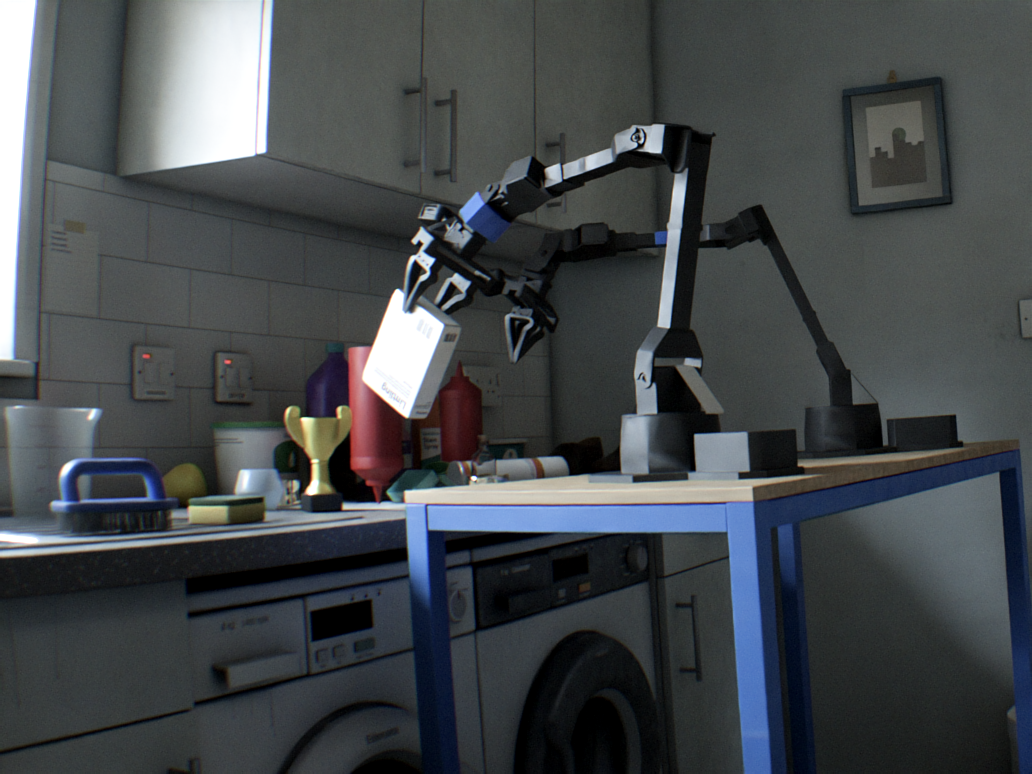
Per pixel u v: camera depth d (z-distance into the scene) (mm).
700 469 1454
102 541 1086
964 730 2648
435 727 1341
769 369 2929
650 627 2258
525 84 2514
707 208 3048
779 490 1295
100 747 1012
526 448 2918
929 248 2880
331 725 1365
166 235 1901
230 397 1979
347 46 1956
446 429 2158
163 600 1136
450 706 1364
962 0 2969
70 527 1195
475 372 2710
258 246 2120
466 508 1373
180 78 1811
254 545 1234
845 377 2028
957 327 2828
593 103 2803
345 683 1425
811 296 2935
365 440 1767
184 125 1791
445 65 2235
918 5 2997
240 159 1759
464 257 1743
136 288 1821
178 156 1783
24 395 1579
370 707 1447
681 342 1565
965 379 2800
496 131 2384
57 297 1660
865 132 2958
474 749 1659
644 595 2256
